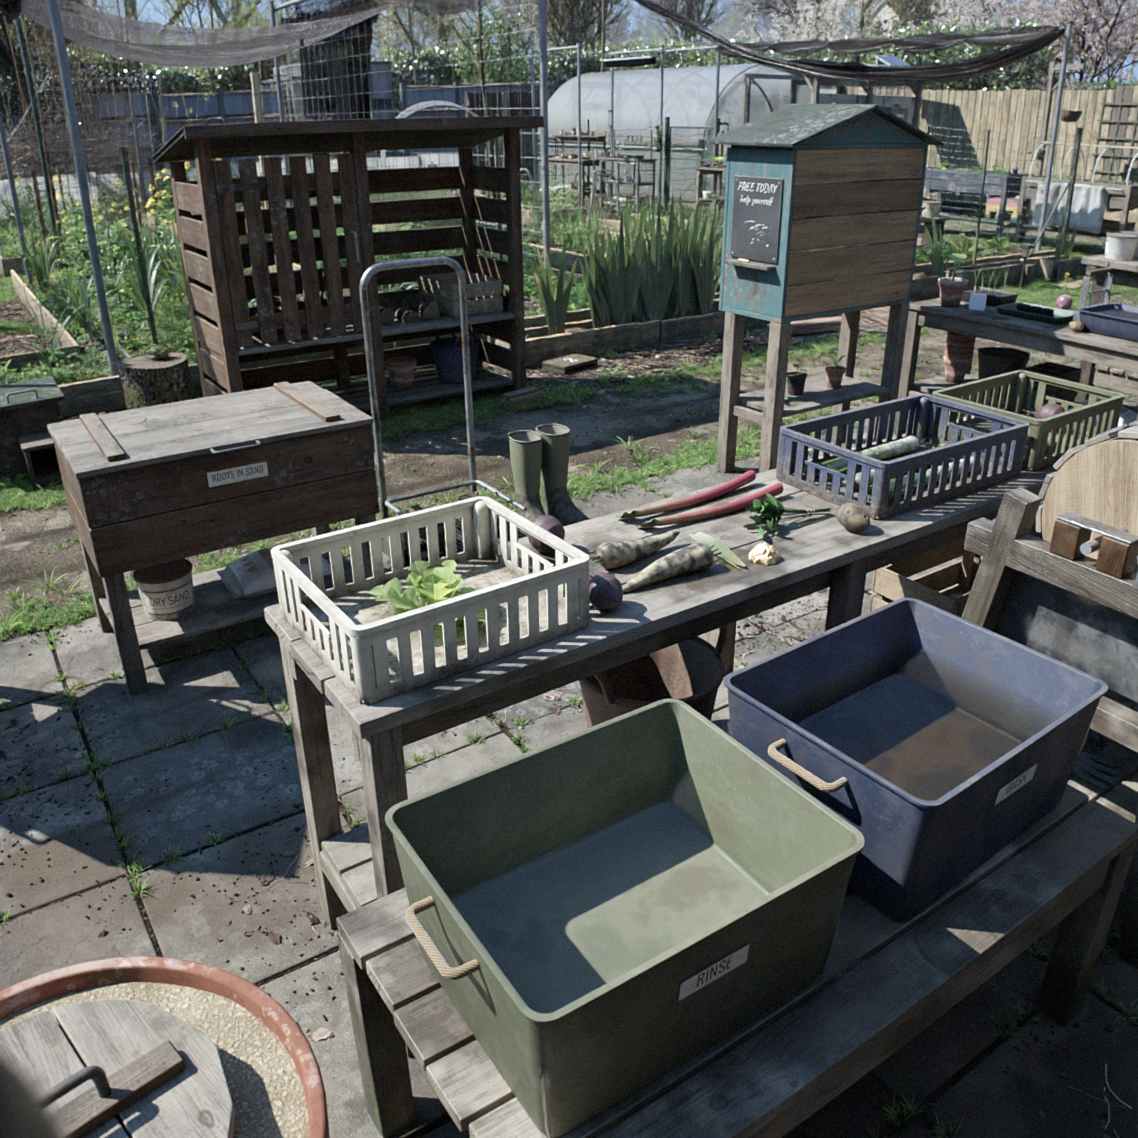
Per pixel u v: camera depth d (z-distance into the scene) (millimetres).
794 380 4111
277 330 4796
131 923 1874
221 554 3482
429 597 1514
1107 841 1451
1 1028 1021
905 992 1208
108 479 2393
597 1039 984
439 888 1074
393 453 4504
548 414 5083
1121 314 3920
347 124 4206
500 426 4870
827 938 1190
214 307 4332
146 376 4199
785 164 3522
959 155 14943
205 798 2230
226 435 2589
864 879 1338
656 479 4154
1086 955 1556
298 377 5159
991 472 2104
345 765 2342
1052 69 12342
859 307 3954
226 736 2455
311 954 1810
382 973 1248
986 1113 1487
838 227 3732
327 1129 908
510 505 3849
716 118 13107
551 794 1334
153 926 1869
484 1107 1074
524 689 1539
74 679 2705
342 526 3721
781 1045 1142
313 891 1960
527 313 7036
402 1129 1483
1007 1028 1632
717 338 6761
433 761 2352
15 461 4147
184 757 2374
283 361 5594
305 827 2138
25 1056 939
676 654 2034
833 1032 1157
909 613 1705
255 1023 1041
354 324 4661
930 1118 1484
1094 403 2274
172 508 2509
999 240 9681
